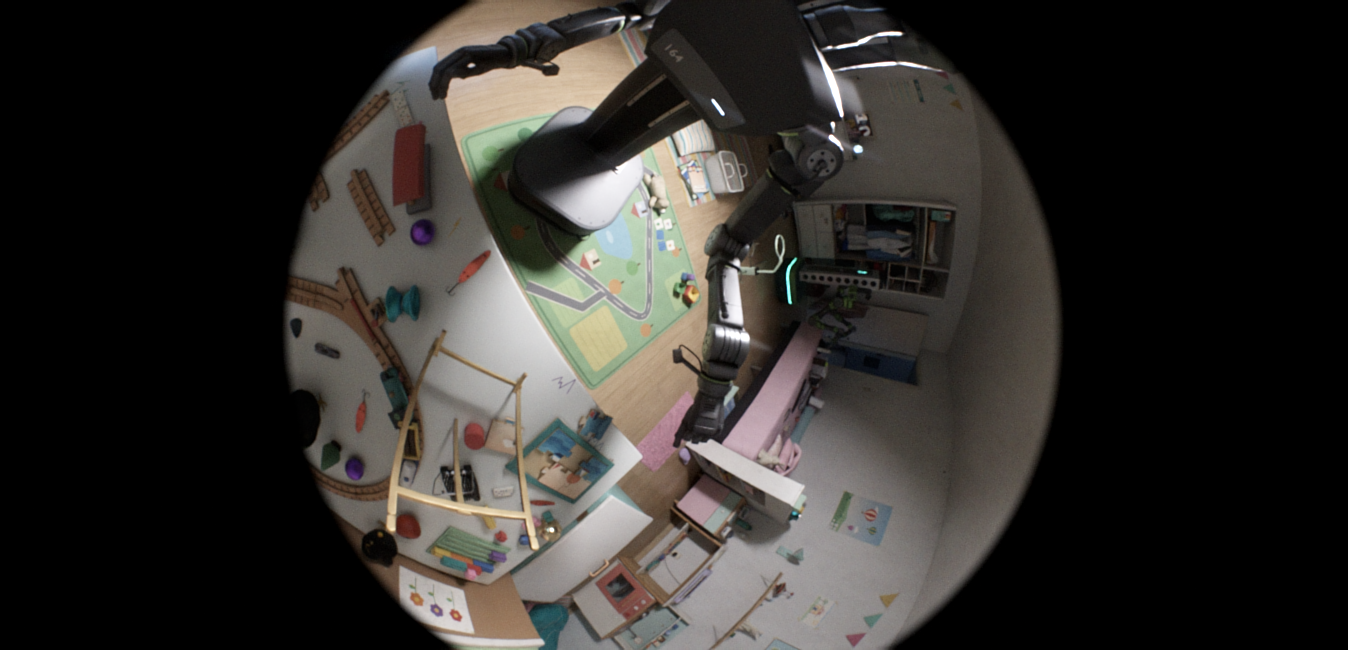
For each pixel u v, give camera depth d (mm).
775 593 1039
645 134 530
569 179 630
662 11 109
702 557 1562
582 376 1077
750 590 1141
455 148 201
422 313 236
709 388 377
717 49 157
